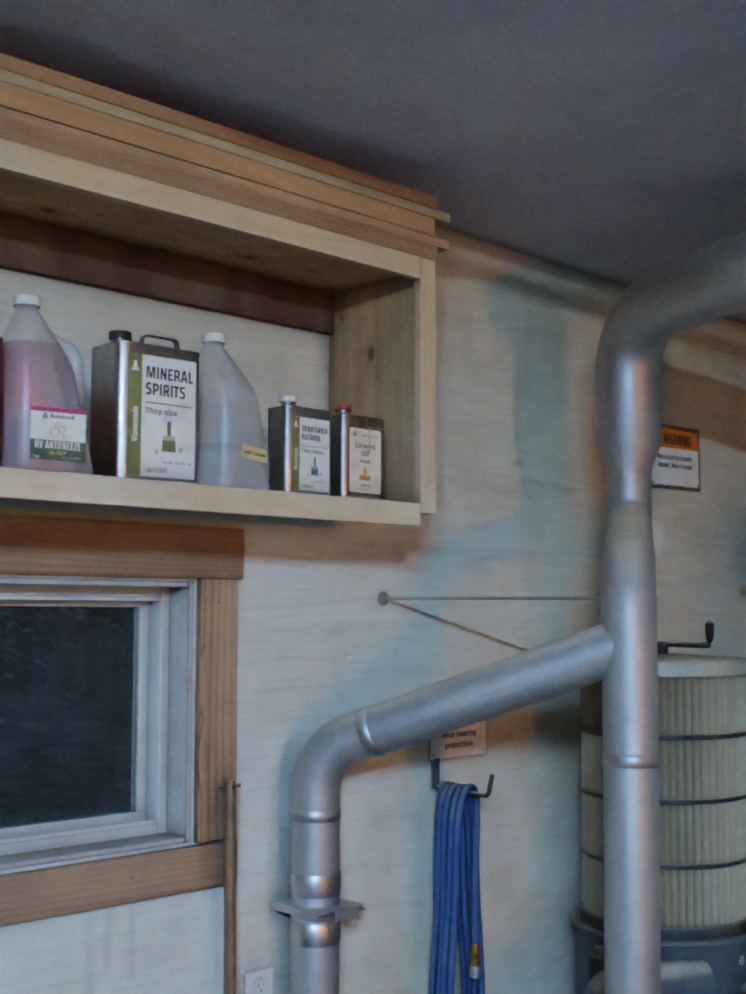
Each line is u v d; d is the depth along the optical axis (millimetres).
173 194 2094
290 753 2591
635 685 2278
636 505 2830
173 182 2112
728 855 2843
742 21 1938
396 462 2563
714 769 2842
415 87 2198
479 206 2853
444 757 2911
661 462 3620
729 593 3854
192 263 2463
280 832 2560
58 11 1914
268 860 2534
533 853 3121
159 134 2096
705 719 2847
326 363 2726
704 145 2465
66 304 2282
